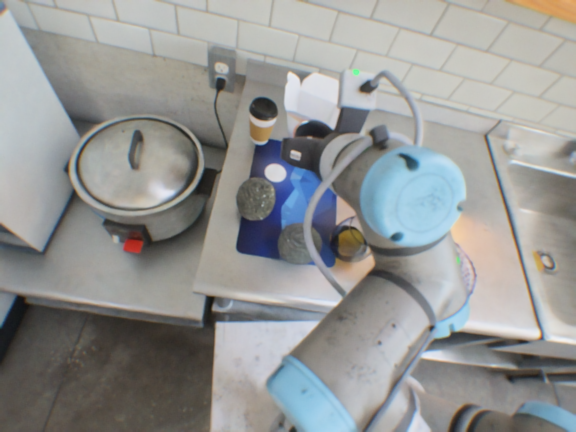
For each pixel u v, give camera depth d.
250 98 0.839
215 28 0.764
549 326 0.681
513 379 1.495
